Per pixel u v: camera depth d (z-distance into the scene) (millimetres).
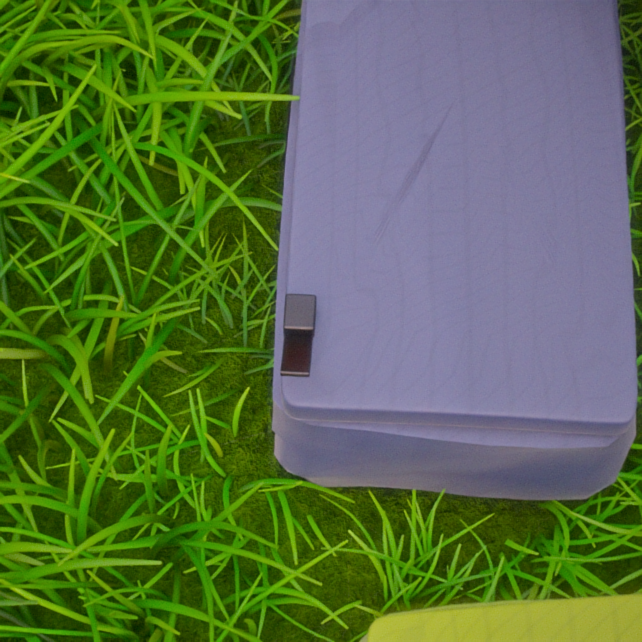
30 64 639
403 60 584
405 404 522
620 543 562
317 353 530
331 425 534
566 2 595
